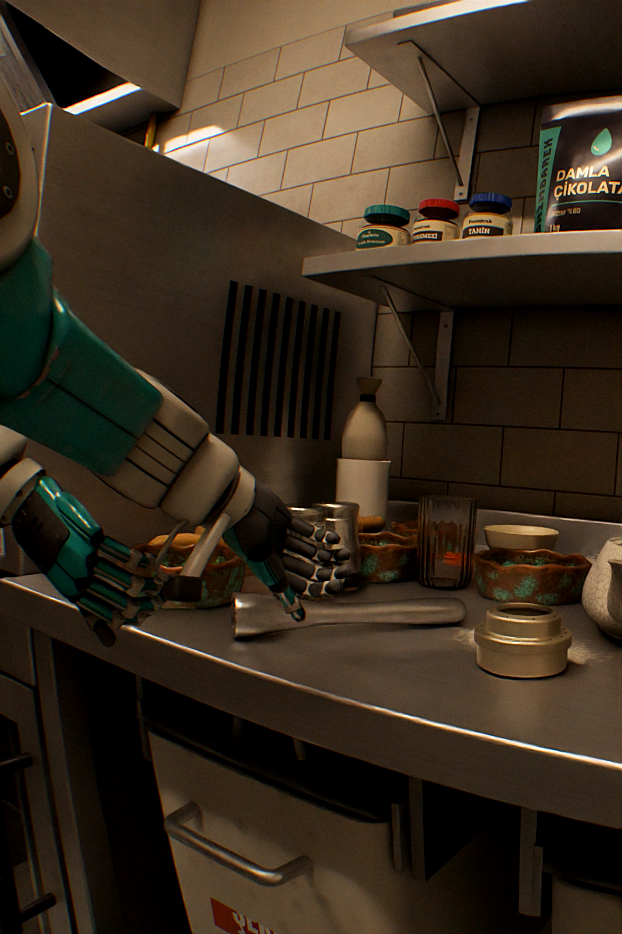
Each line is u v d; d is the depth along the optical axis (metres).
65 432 0.220
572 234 0.766
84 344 0.206
